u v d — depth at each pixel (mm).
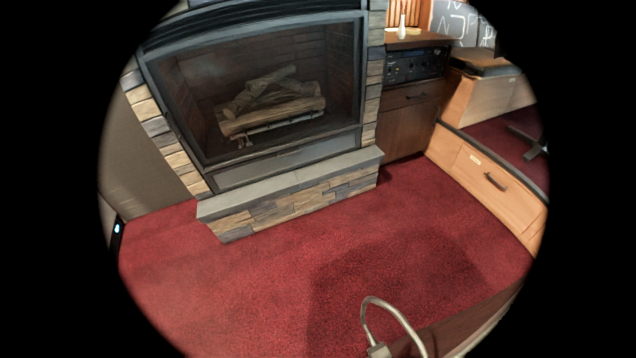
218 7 565
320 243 1177
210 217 983
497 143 1183
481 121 1378
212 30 639
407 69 1064
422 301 907
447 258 1044
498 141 1197
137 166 1173
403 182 1471
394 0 1094
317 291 988
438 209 1278
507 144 1170
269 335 853
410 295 934
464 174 1350
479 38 1411
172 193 1413
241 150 954
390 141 1350
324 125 1047
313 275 1048
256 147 975
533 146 1115
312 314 912
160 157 1208
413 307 893
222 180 1012
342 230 1228
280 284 1024
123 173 1153
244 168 1008
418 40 910
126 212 1334
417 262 1049
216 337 843
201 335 846
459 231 1151
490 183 1170
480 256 1025
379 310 901
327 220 1287
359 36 787
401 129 1314
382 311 897
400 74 1069
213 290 1011
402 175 1523
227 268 1099
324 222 1278
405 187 1435
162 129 733
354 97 977
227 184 1036
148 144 1123
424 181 1462
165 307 935
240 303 961
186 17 542
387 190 1428
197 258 1149
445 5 1153
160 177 1293
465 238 1114
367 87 979
